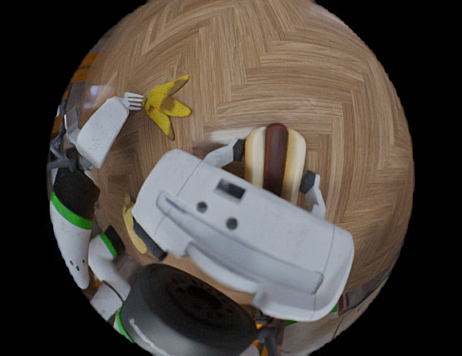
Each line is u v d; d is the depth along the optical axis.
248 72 0.130
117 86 0.190
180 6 0.092
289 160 0.113
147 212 0.085
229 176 0.100
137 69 0.164
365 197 0.123
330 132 0.123
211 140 0.168
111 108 0.089
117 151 0.240
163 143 0.191
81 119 0.343
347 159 0.123
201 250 0.071
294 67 0.112
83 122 0.328
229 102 0.148
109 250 0.336
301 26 0.079
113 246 0.366
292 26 0.085
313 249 0.067
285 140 0.103
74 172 0.070
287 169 0.117
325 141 0.128
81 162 0.116
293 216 0.080
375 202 0.116
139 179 0.234
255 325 0.053
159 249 0.083
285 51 0.106
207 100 0.154
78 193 0.075
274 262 0.069
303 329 0.094
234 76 0.136
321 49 0.087
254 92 0.136
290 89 0.123
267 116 0.141
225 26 0.109
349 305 0.314
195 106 0.160
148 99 0.161
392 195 0.094
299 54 0.102
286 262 0.067
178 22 0.114
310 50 0.094
